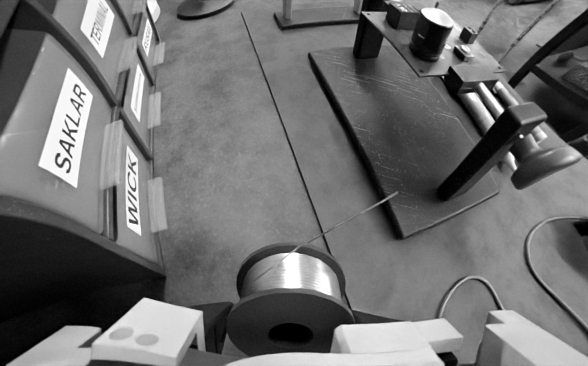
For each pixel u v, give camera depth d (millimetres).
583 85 1171
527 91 1496
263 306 106
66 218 84
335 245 195
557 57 1326
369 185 218
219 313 108
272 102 258
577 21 1125
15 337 153
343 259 190
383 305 175
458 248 195
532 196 220
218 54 294
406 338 57
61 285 133
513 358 58
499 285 179
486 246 195
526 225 205
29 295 130
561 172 237
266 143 236
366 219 205
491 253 192
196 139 236
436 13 124
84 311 160
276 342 118
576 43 1536
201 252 191
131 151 176
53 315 158
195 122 245
